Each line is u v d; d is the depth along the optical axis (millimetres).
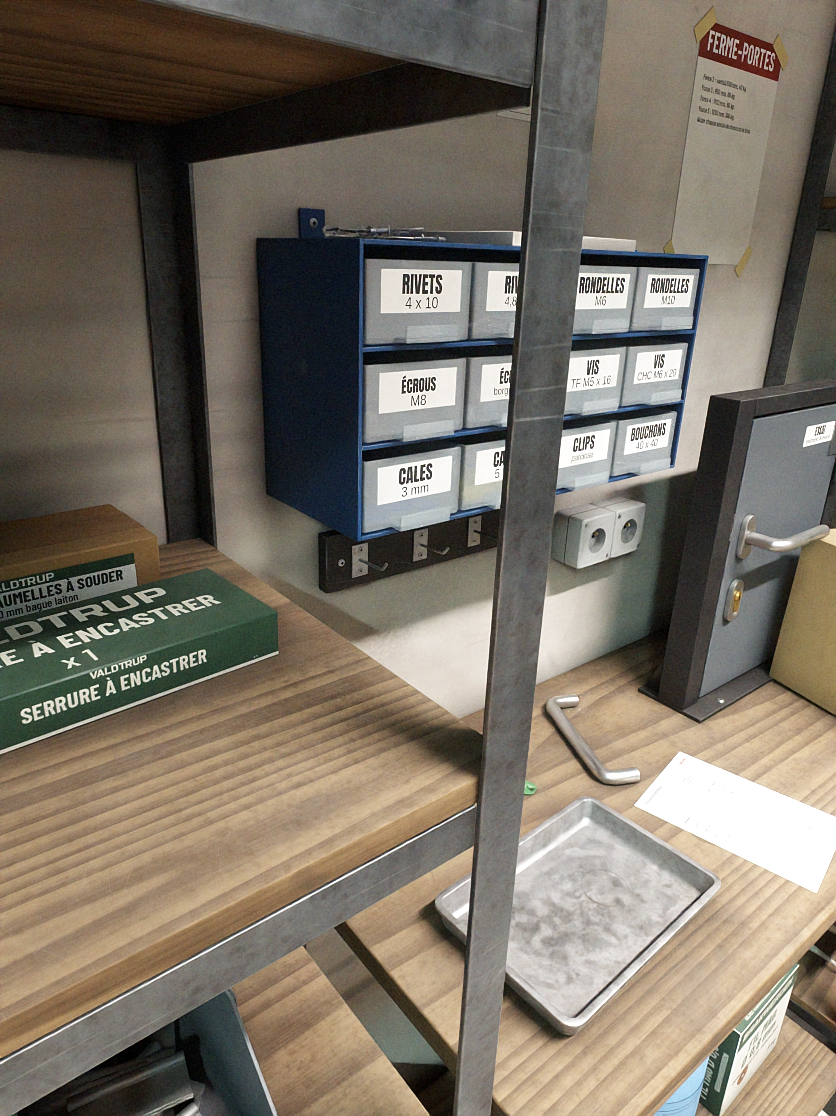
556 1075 627
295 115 477
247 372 742
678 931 757
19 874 345
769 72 1104
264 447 779
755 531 1103
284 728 457
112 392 669
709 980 715
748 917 785
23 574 530
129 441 691
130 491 706
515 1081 621
